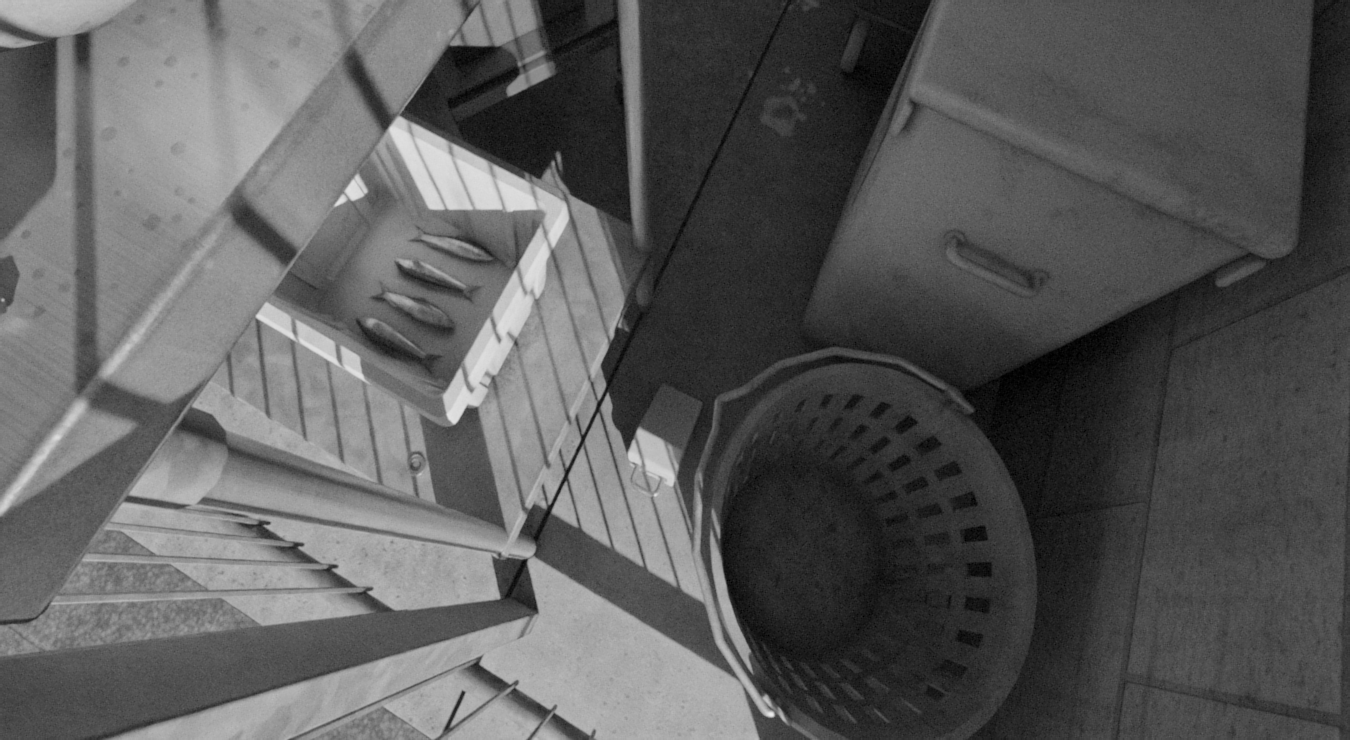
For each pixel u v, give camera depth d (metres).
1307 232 0.586
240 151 0.198
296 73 0.210
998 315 0.789
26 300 0.179
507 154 1.260
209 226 0.190
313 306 0.871
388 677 0.433
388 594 0.973
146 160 0.196
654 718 0.929
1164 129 0.536
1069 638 0.688
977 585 0.749
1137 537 0.647
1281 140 0.537
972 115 0.547
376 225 0.921
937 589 0.830
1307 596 0.457
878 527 1.004
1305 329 0.547
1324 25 0.672
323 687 0.341
